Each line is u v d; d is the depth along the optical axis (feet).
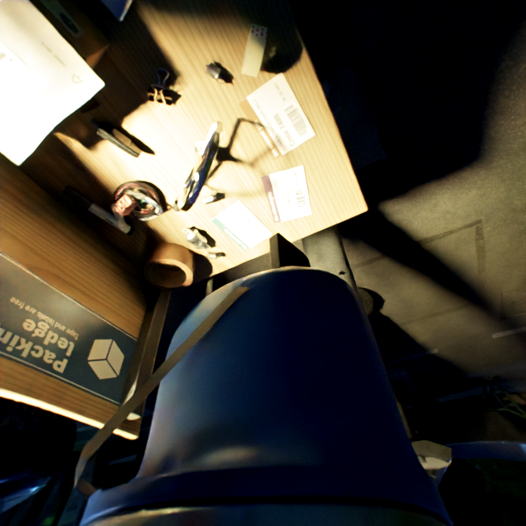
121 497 0.167
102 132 1.493
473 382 10.927
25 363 1.389
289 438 0.180
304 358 0.218
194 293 7.186
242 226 2.020
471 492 11.629
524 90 4.250
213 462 0.184
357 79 4.078
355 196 1.880
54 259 1.709
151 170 1.740
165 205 1.906
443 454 4.287
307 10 3.556
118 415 0.234
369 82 4.102
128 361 1.902
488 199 5.442
